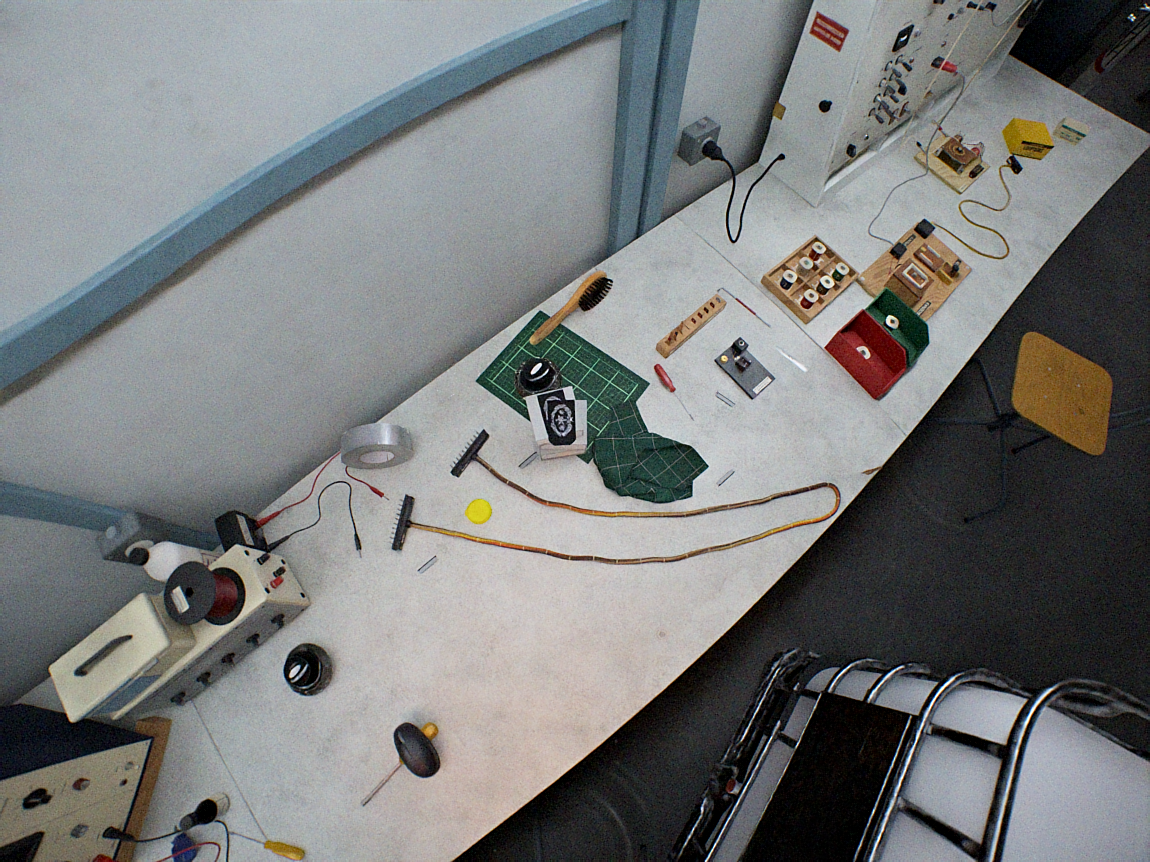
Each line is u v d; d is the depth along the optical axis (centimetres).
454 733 87.0
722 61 95.7
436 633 93.4
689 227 126.6
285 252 65.7
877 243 126.0
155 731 81.7
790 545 99.0
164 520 85.7
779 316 117.4
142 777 77.0
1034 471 196.4
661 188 114.5
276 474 101.9
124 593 91.5
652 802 156.5
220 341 68.3
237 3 40.3
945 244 126.8
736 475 104.1
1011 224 130.5
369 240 75.0
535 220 99.2
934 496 193.3
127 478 72.3
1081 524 187.6
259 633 86.5
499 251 99.2
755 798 126.0
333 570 97.3
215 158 49.4
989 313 119.0
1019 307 227.1
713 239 125.2
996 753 64.1
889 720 89.2
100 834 71.0
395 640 92.8
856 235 126.8
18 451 56.1
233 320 67.5
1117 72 300.3
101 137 40.7
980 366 186.6
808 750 110.8
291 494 102.6
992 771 66.8
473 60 60.2
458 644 92.8
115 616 69.5
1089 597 176.8
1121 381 212.4
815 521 99.7
